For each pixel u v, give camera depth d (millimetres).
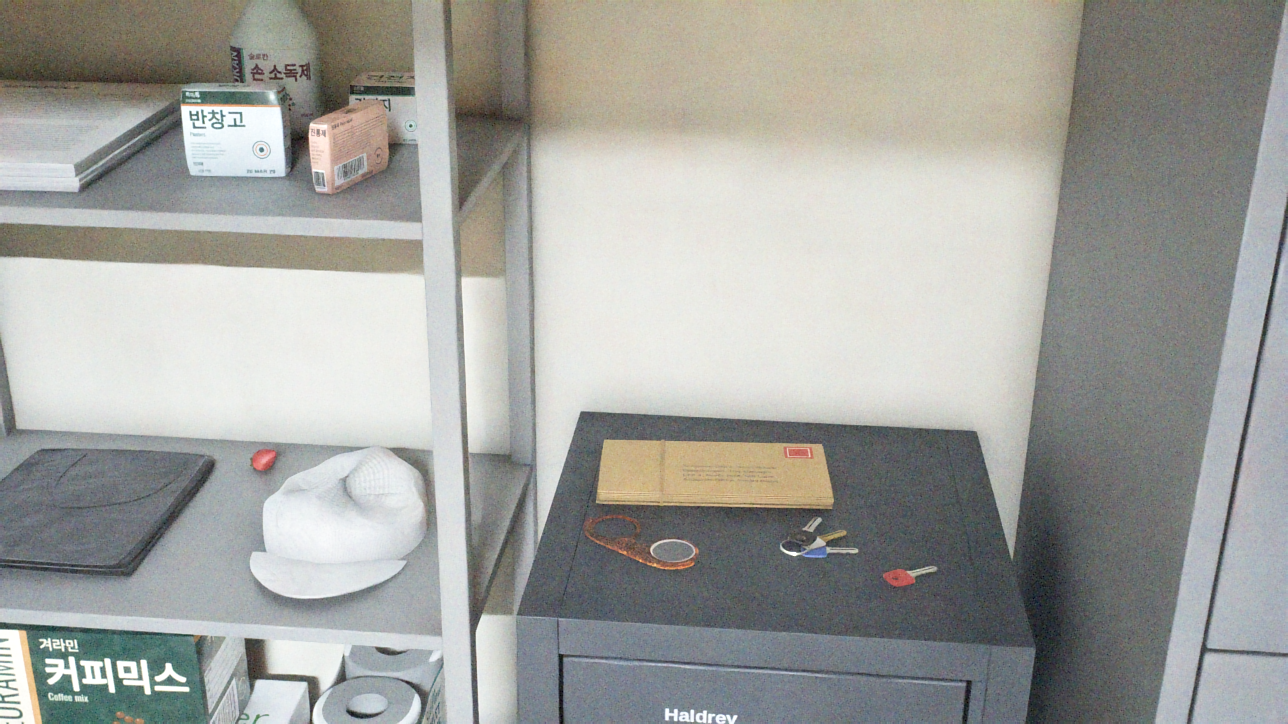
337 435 1609
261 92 1202
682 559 1277
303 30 1319
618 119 1441
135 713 1488
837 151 1432
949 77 1394
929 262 1468
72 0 1446
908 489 1402
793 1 1380
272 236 1524
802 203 1456
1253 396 910
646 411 1562
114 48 1461
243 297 1555
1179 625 976
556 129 1451
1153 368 1054
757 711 1206
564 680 1213
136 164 1263
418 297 1536
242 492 1507
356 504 1404
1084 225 1306
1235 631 973
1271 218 863
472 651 1277
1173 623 977
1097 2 1296
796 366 1525
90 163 1208
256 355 1580
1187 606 970
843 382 1527
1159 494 1023
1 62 1478
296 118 1340
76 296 1573
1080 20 1362
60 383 1617
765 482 1384
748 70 1410
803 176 1445
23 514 1427
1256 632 972
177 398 1610
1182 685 994
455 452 1193
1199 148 967
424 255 1128
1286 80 832
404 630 1276
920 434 1515
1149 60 1106
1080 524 1266
